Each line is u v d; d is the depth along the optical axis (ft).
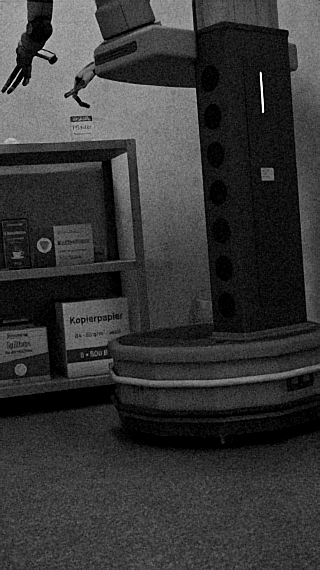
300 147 8.771
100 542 4.970
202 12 7.057
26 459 7.096
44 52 10.194
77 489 6.097
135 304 10.626
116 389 7.779
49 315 9.929
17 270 8.899
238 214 6.921
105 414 8.728
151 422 7.131
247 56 6.981
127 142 9.114
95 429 8.050
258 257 7.057
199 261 10.846
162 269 10.710
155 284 10.690
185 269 10.796
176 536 4.971
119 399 7.567
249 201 7.002
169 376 6.959
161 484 6.058
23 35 8.374
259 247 7.064
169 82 7.933
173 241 10.738
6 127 10.098
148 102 10.581
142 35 6.865
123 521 5.314
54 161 9.920
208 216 7.171
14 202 10.156
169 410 6.984
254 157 7.030
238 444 7.042
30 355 9.105
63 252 9.282
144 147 10.587
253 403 6.878
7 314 10.179
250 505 5.433
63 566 4.640
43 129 10.223
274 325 7.187
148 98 10.579
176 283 10.769
